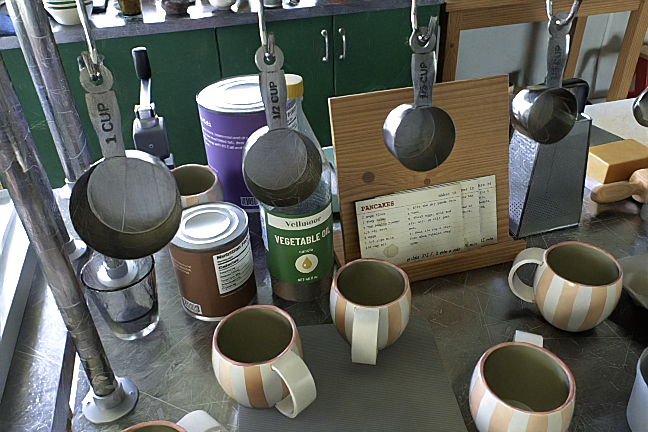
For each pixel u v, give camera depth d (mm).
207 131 852
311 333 675
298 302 725
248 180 464
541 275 647
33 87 1780
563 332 668
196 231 666
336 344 659
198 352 659
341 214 729
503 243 767
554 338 660
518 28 2789
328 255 702
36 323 708
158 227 476
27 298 746
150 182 464
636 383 540
